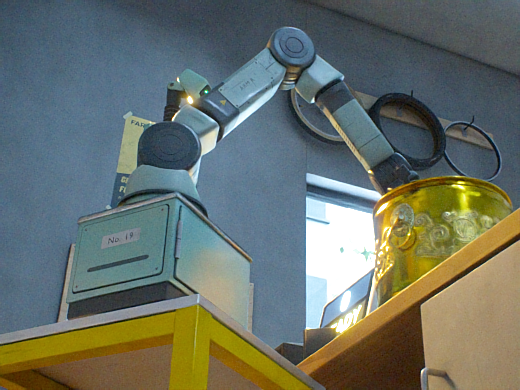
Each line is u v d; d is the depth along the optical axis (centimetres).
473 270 115.8
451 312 118.3
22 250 344.4
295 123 442.7
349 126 162.6
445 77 513.4
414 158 449.3
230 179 406.7
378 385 160.4
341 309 218.1
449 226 143.6
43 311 335.4
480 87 522.8
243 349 115.9
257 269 387.5
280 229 404.3
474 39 517.4
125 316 112.4
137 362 126.8
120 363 127.5
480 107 513.1
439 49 524.5
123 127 395.7
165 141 145.1
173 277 124.3
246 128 426.9
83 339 114.4
